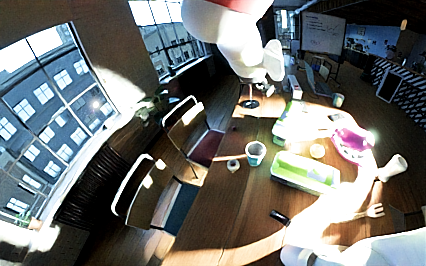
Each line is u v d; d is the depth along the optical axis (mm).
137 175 1489
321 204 287
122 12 829
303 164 320
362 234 126
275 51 179
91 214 823
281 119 495
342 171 329
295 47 4310
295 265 125
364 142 247
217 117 2054
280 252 227
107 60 945
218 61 3393
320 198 304
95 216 801
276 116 691
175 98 1649
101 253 607
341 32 1200
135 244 770
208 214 389
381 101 1193
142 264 607
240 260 242
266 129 635
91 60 761
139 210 468
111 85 1094
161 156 1674
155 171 607
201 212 399
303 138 525
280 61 178
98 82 966
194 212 403
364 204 189
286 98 809
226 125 1854
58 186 542
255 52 147
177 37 2019
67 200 541
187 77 2284
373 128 937
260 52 159
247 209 373
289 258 163
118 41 979
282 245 242
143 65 1467
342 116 525
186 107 2578
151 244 784
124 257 635
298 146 502
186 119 928
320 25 1367
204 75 2890
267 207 358
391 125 751
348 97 1642
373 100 1318
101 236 782
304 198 332
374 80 1674
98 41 751
